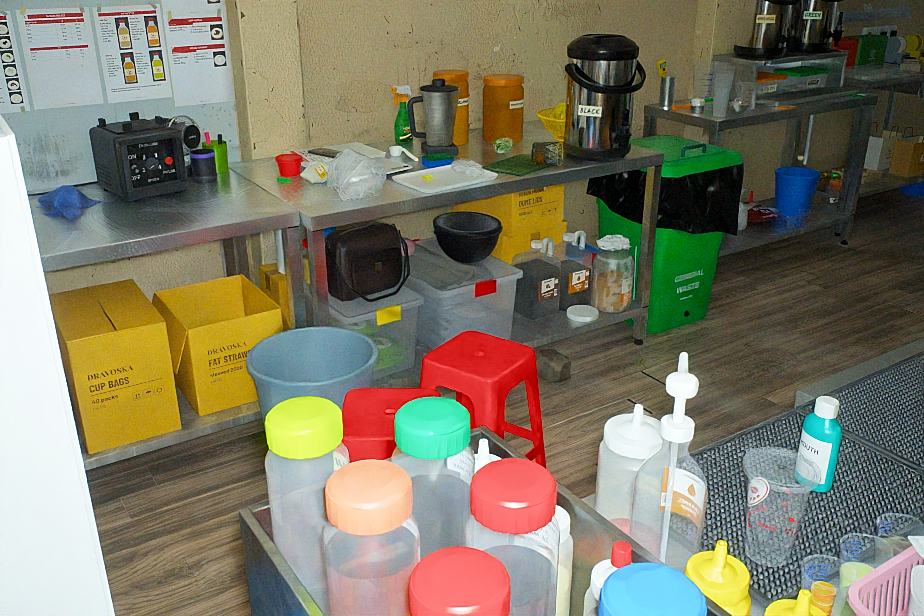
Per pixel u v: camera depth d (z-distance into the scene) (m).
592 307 3.475
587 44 3.019
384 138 3.614
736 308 3.941
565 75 4.018
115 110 2.997
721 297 4.058
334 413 0.887
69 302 2.649
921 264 4.454
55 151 2.937
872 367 1.673
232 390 2.770
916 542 1.055
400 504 0.760
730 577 0.863
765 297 4.058
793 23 4.093
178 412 2.646
